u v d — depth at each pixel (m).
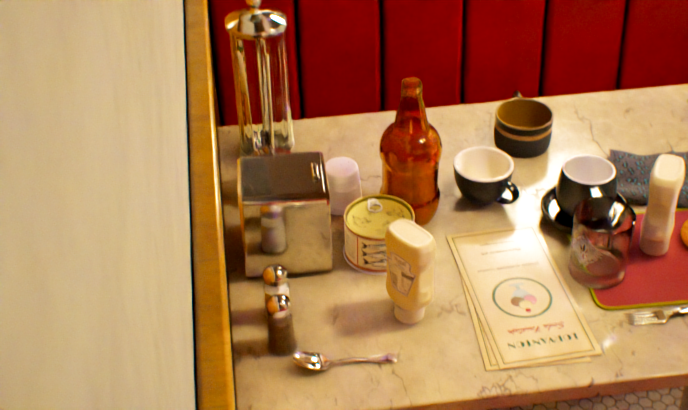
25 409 0.265
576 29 2.341
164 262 0.728
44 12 0.349
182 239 0.946
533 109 1.843
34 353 0.282
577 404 2.363
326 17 2.250
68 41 0.395
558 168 1.780
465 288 1.553
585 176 1.680
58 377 0.312
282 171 1.542
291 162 1.559
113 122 0.511
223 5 2.206
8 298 0.259
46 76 0.341
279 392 1.406
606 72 2.409
